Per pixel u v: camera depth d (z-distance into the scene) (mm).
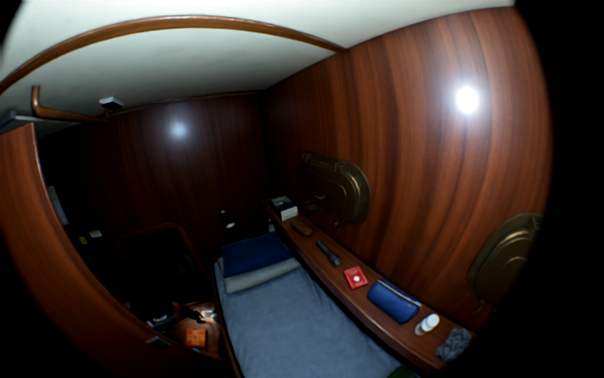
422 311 149
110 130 705
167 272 1868
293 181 981
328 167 601
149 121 859
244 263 869
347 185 501
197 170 1066
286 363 270
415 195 296
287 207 902
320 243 617
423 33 190
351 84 448
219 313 636
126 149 780
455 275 122
